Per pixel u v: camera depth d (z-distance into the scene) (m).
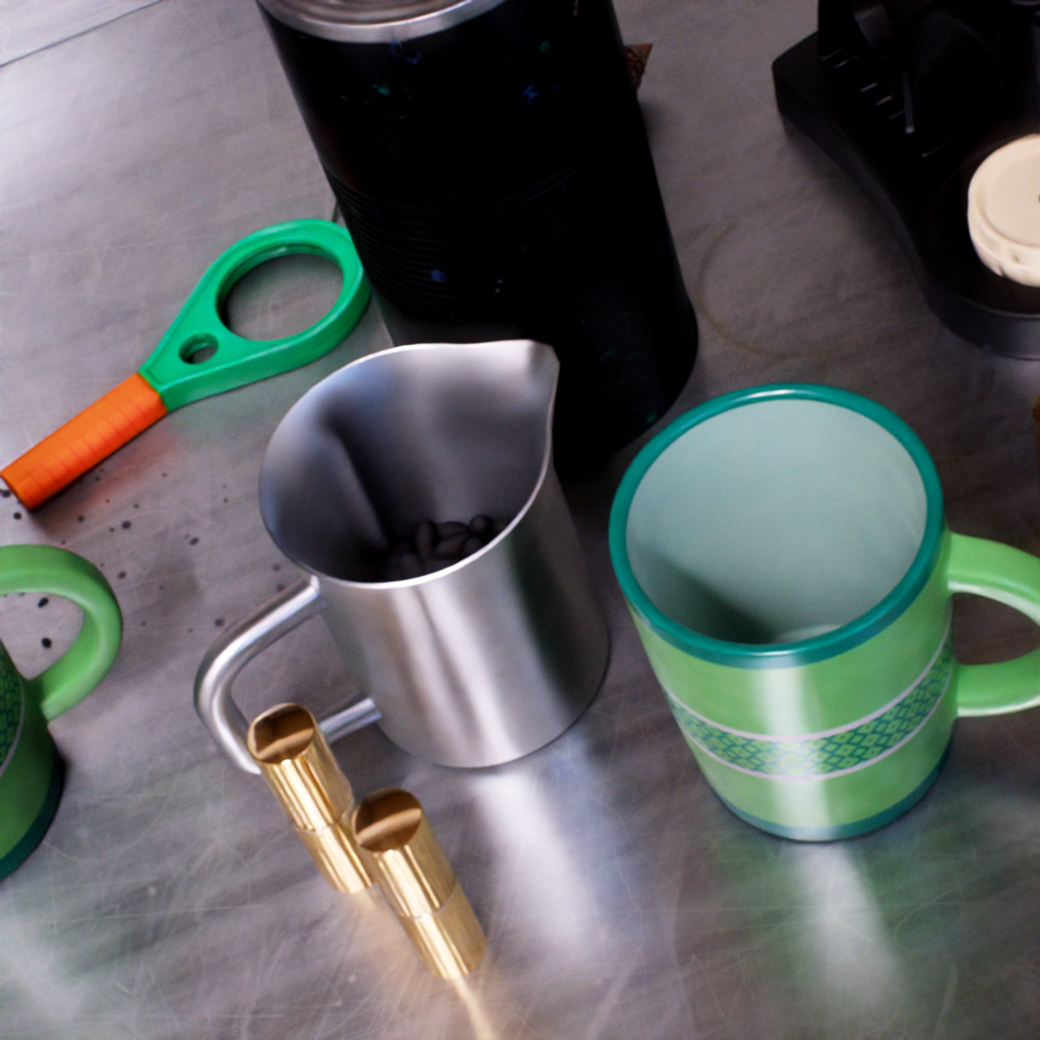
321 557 0.759
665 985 0.715
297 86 0.726
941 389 0.818
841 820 0.717
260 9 0.712
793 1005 0.703
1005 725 0.740
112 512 0.867
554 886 0.742
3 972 0.767
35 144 0.989
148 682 0.820
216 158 0.961
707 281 0.868
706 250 0.877
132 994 0.752
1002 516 0.783
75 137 0.986
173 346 0.892
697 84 0.926
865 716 0.672
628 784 0.757
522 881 0.745
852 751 0.684
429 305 0.778
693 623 0.736
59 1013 0.754
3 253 0.956
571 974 0.724
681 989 0.713
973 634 0.761
